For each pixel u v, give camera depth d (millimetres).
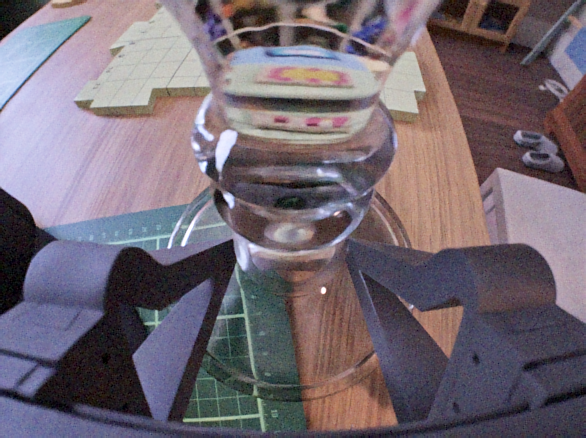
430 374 66
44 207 172
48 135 208
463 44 1657
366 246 93
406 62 227
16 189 180
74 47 287
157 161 188
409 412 58
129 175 183
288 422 114
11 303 92
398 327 79
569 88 1496
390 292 91
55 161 192
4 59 292
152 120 208
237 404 118
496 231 253
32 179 185
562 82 1525
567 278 207
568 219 236
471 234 159
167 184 178
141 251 50
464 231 160
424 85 226
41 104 232
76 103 217
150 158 189
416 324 80
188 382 68
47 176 185
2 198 116
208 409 116
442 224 163
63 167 189
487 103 1347
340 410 118
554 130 1195
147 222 163
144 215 165
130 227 161
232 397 119
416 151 190
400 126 201
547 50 1673
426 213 167
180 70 223
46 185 181
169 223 162
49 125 215
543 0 1418
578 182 1033
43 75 261
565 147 1119
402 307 85
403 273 67
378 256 83
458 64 1520
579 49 1147
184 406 64
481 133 1232
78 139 203
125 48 252
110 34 294
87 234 159
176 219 163
